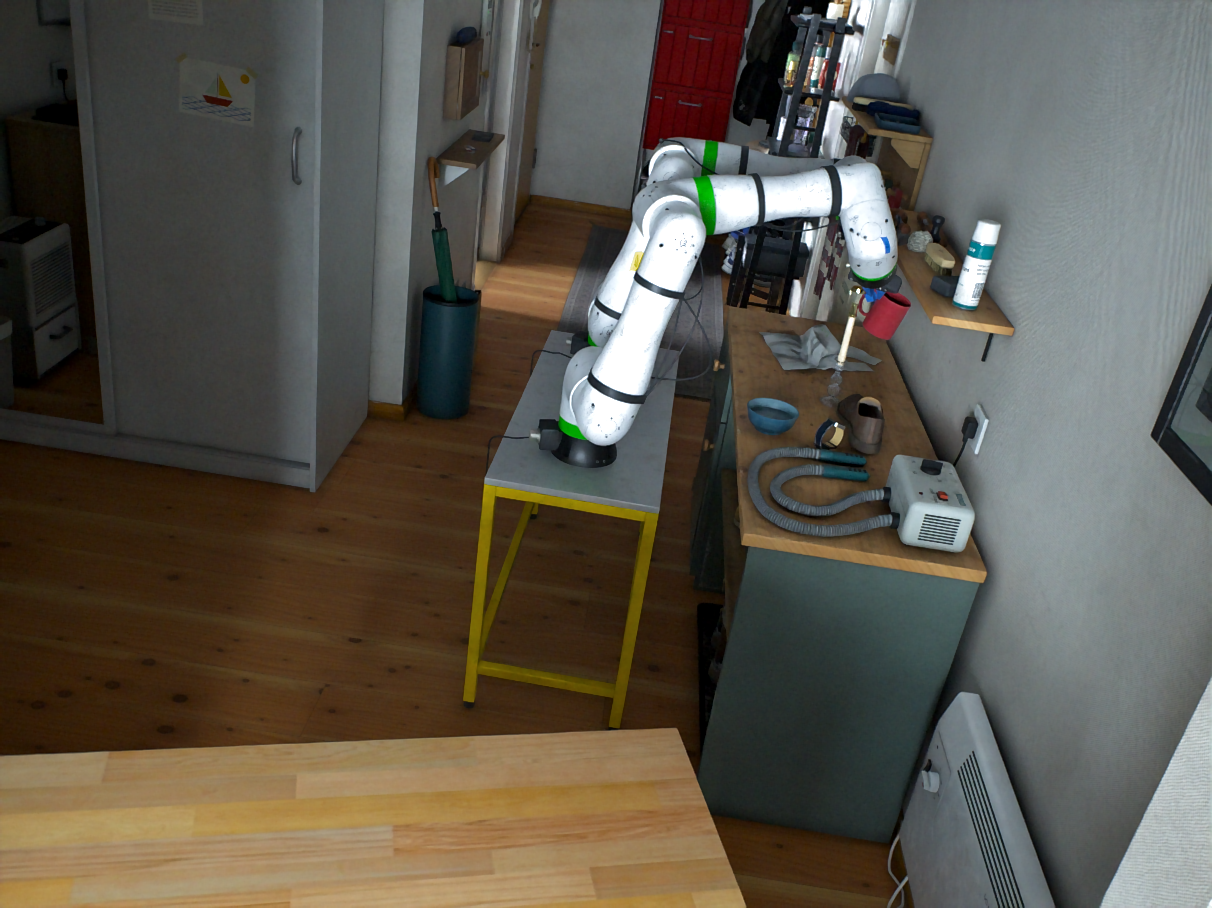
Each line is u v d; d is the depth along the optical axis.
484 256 5.834
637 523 3.556
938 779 1.986
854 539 2.133
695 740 2.649
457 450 3.844
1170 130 1.665
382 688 2.663
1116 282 1.771
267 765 1.137
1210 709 0.911
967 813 1.834
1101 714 1.589
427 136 3.706
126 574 2.934
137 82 2.963
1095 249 1.875
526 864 1.067
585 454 2.452
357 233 3.466
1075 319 1.914
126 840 1.027
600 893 1.048
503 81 5.425
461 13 3.941
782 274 5.146
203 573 2.985
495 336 4.883
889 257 2.268
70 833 1.026
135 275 3.213
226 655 2.693
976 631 2.159
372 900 1.005
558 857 1.080
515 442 2.526
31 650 2.613
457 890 1.028
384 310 3.819
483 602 2.498
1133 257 1.723
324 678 2.667
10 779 1.074
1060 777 1.689
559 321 5.172
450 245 4.446
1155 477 1.541
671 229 2.075
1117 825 1.493
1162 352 1.579
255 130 2.994
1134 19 1.865
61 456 3.438
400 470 3.657
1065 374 1.919
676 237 2.076
